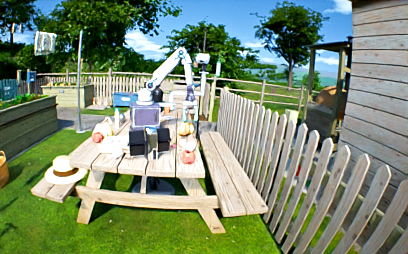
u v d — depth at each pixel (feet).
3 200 2.848
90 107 16.060
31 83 13.453
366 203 1.623
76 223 3.421
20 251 1.822
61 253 2.422
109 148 2.949
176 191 5.796
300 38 56.509
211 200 3.677
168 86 19.184
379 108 3.286
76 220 3.551
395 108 2.769
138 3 57.316
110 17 20.221
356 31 3.837
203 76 4.671
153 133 2.839
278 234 3.621
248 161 6.052
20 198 3.339
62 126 10.193
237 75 31.603
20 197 3.375
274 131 4.524
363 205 1.665
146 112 3.915
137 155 2.903
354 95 4.193
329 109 9.302
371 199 1.558
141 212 4.535
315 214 2.606
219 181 4.163
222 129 9.879
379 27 2.964
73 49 18.913
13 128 5.332
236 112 7.673
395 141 2.719
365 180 3.505
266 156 4.820
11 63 13.442
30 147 6.457
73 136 8.914
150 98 3.996
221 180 4.212
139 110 3.820
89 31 19.243
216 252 3.488
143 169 2.661
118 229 3.734
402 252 0.783
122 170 2.610
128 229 3.820
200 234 4.039
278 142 4.263
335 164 2.379
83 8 16.281
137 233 3.758
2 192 3.098
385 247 2.145
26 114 6.204
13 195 3.253
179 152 3.426
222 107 10.121
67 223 3.346
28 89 12.916
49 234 2.752
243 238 3.943
